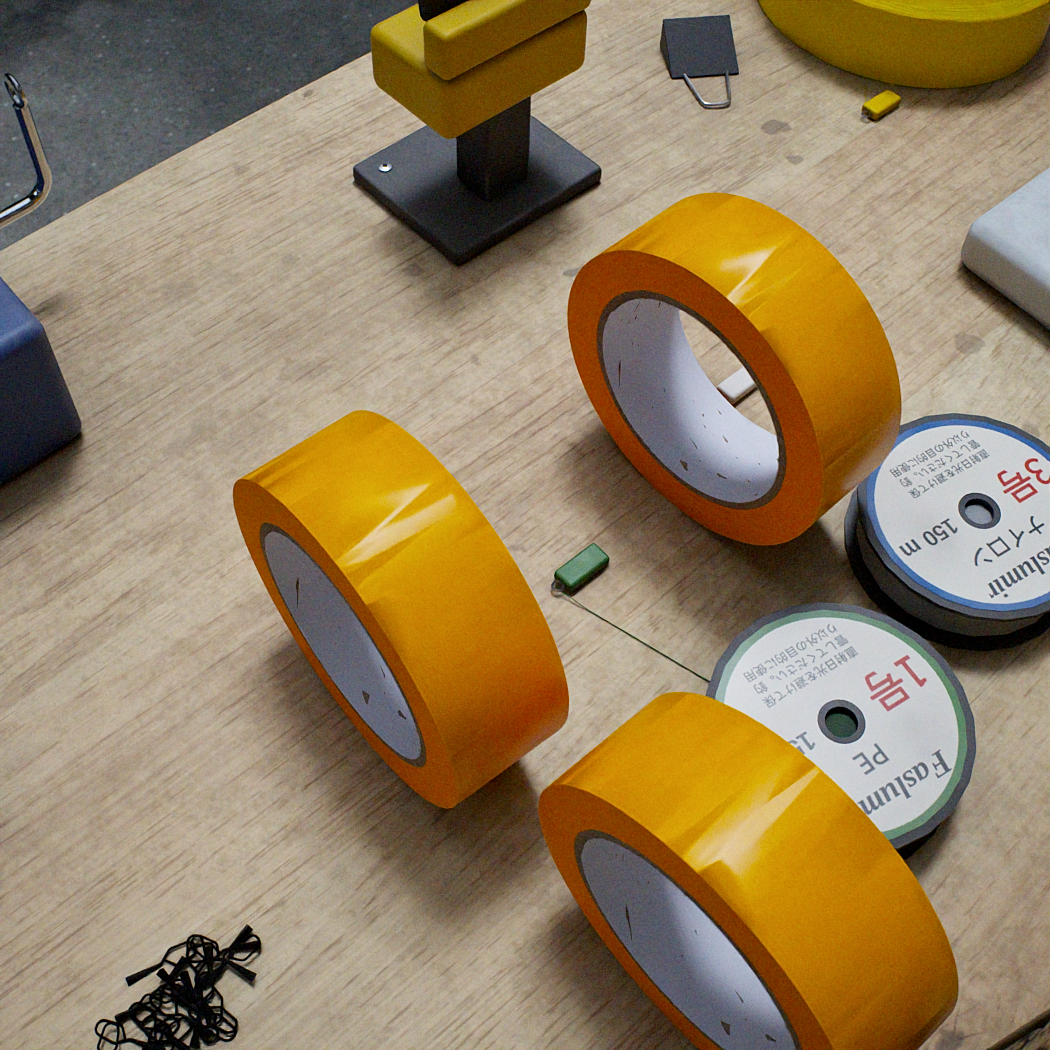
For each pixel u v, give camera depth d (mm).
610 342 447
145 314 517
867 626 421
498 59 477
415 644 329
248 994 378
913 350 513
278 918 390
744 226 395
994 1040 373
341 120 580
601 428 490
